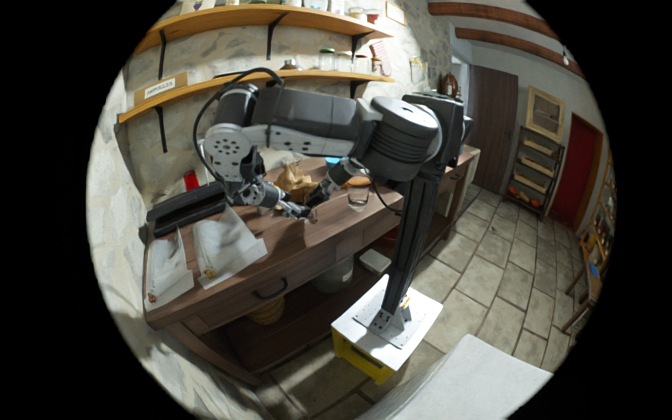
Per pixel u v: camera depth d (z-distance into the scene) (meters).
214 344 0.477
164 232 0.496
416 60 1.337
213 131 0.169
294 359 0.895
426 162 0.351
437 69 1.707
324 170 0.995
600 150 0.953
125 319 0.134
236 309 0.470
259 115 0.186
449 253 1.700
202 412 0.143
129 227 0.348
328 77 0.881
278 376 0.774
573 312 0.707
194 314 0.331
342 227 0.613
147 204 0.568
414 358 0.906
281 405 0.600
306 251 0.532
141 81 0.330
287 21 0.634
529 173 2.311
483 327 1.004
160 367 0.152
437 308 0.750
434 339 1.005
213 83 0.487
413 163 0.263
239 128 0.182
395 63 1.294
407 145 0.242
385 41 1.134
